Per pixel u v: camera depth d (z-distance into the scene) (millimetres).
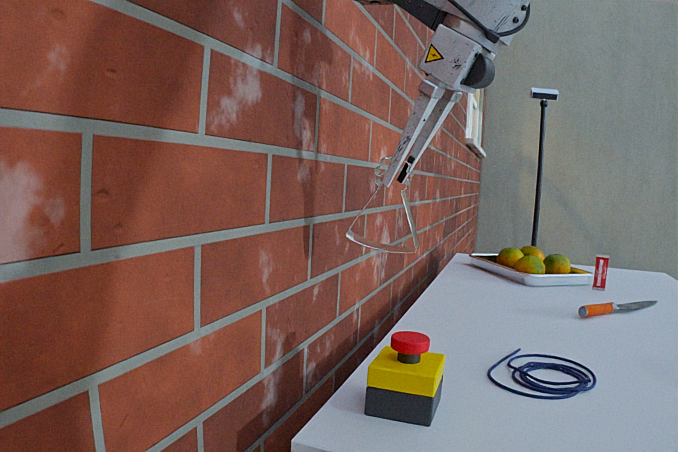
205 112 361
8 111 202
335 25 593
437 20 461
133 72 283
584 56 3180
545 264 1265
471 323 827
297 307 562
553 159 3322
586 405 503
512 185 3433
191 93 342
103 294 277
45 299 235
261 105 441
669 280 1310
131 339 303
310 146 557
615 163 3178
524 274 1162
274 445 529
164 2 299
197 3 333
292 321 552
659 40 2982
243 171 423
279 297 514
